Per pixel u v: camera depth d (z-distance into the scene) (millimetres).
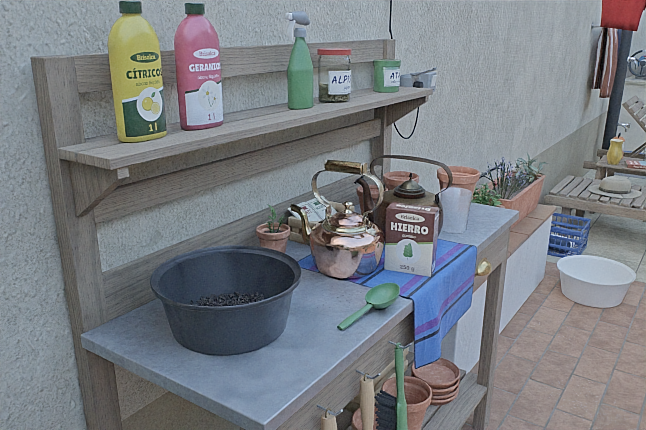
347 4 1861
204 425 1658
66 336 1230
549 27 3824
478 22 2797
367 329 1201
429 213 1393
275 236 1500
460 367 2432
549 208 3309
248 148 1596
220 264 1306
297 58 1489
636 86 6572
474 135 3036
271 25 1582
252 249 1314
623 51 5681
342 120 1963
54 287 1186
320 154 1891
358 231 1407
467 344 2454
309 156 1755
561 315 3055
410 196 1614
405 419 1356
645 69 6579
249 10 1502
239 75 1444
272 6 1571
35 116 1088
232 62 1415
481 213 1922
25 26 1042
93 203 1085
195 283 1281
